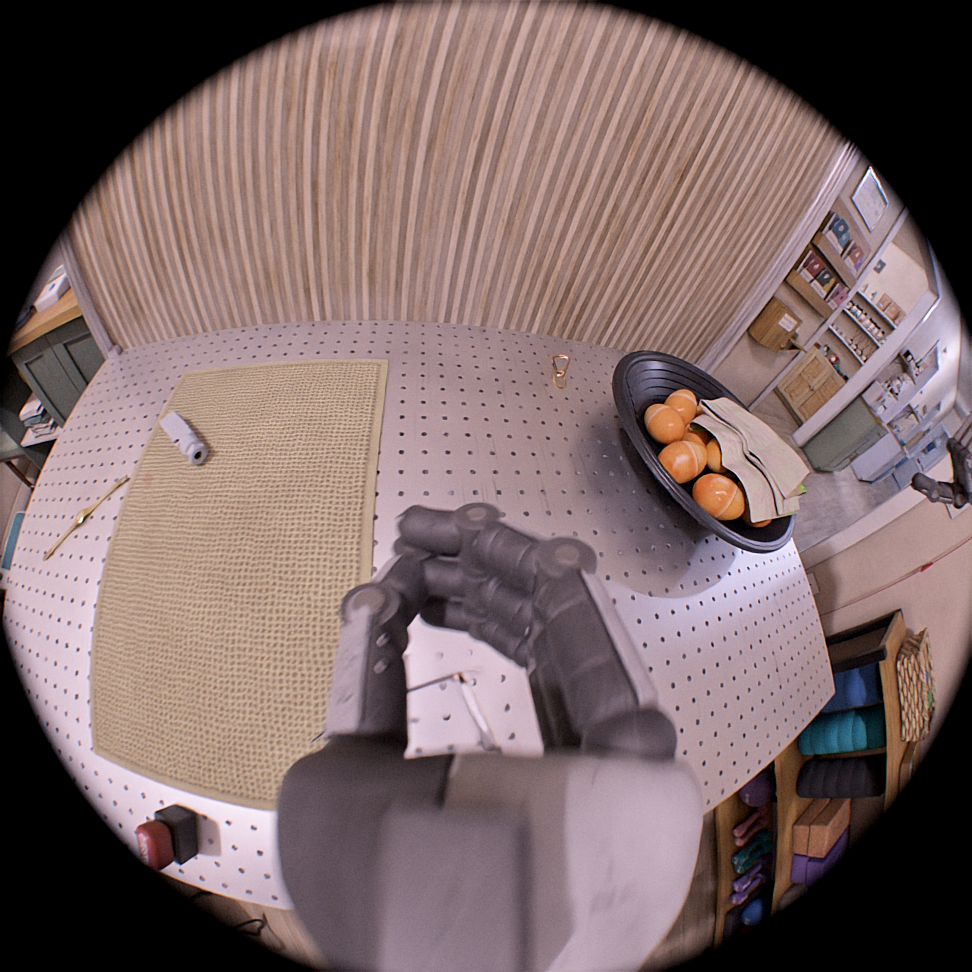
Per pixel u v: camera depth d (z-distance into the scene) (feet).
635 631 0.962
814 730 1.762
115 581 0.595
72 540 0.571
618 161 0.871
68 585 0.498
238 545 0.802
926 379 4.781
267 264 1.061
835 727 1.539
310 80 0.406
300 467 0.981
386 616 0.312
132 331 0.989
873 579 1.922
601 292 1.505
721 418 1.260
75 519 0.596
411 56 0.423
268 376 1.147
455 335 1.547
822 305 3.125
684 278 1.407
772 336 3.685
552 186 0.995
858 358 5.976
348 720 0.209
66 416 1.332
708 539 1.240
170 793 0.366
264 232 0.924
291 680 0.670
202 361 1.126
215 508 0.832
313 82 0.419
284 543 0.847
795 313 3.541
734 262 1.270
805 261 2.566
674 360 1.538
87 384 1.255
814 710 0.888
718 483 1.092
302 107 0.502
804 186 0.707
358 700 0.226
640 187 0.973
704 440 1.321
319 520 0.910
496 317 1.600
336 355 1.299
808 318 3.588
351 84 0.479
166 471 0.831
